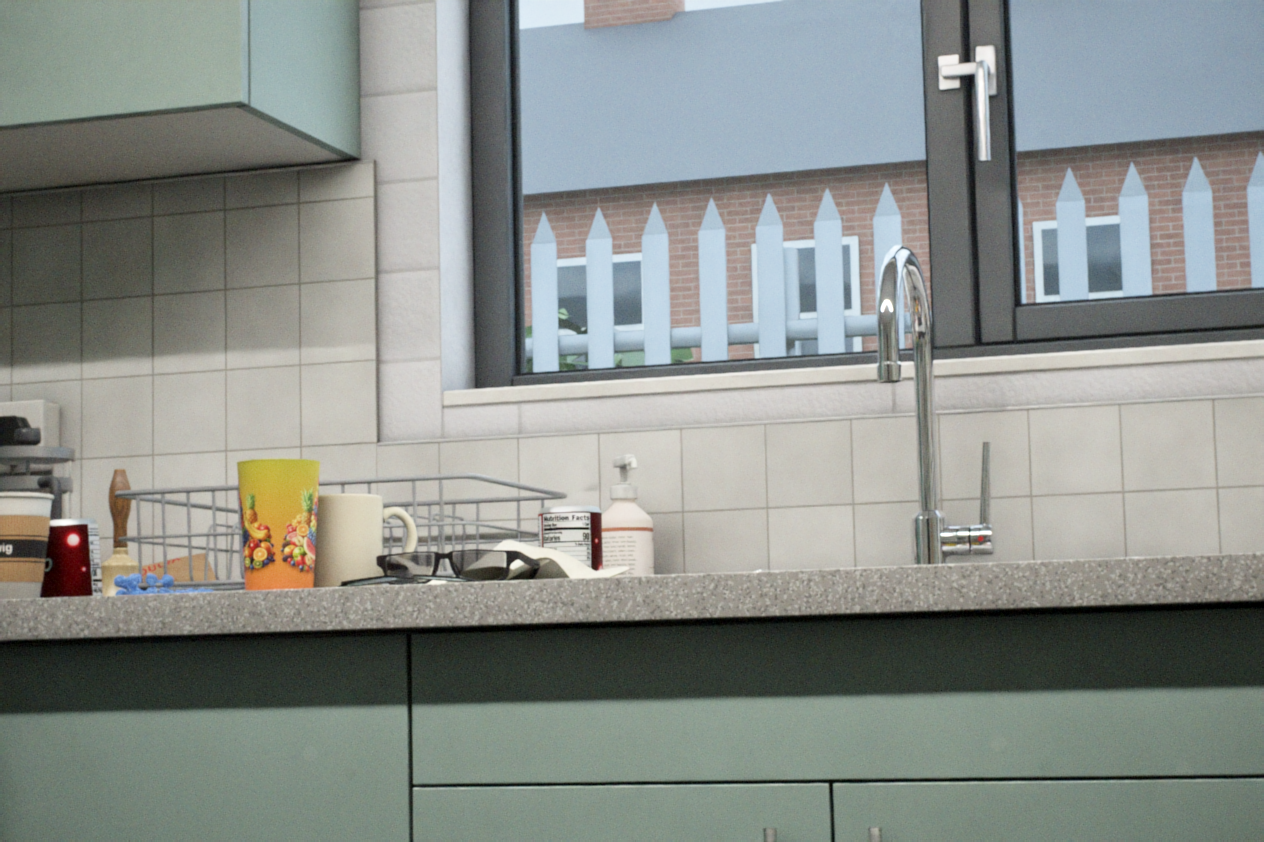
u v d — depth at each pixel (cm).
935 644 217.2
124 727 240.4
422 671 231.6
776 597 217.8
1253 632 209.1
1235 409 267.3
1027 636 214.8
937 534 267.8
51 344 312.4
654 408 288.5
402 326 299.1
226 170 307.1
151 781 239.0
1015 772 214.0
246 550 237.7
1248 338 279.4
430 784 230.4
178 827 237.6
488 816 228.2
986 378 277.1
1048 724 213.6
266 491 236.5
